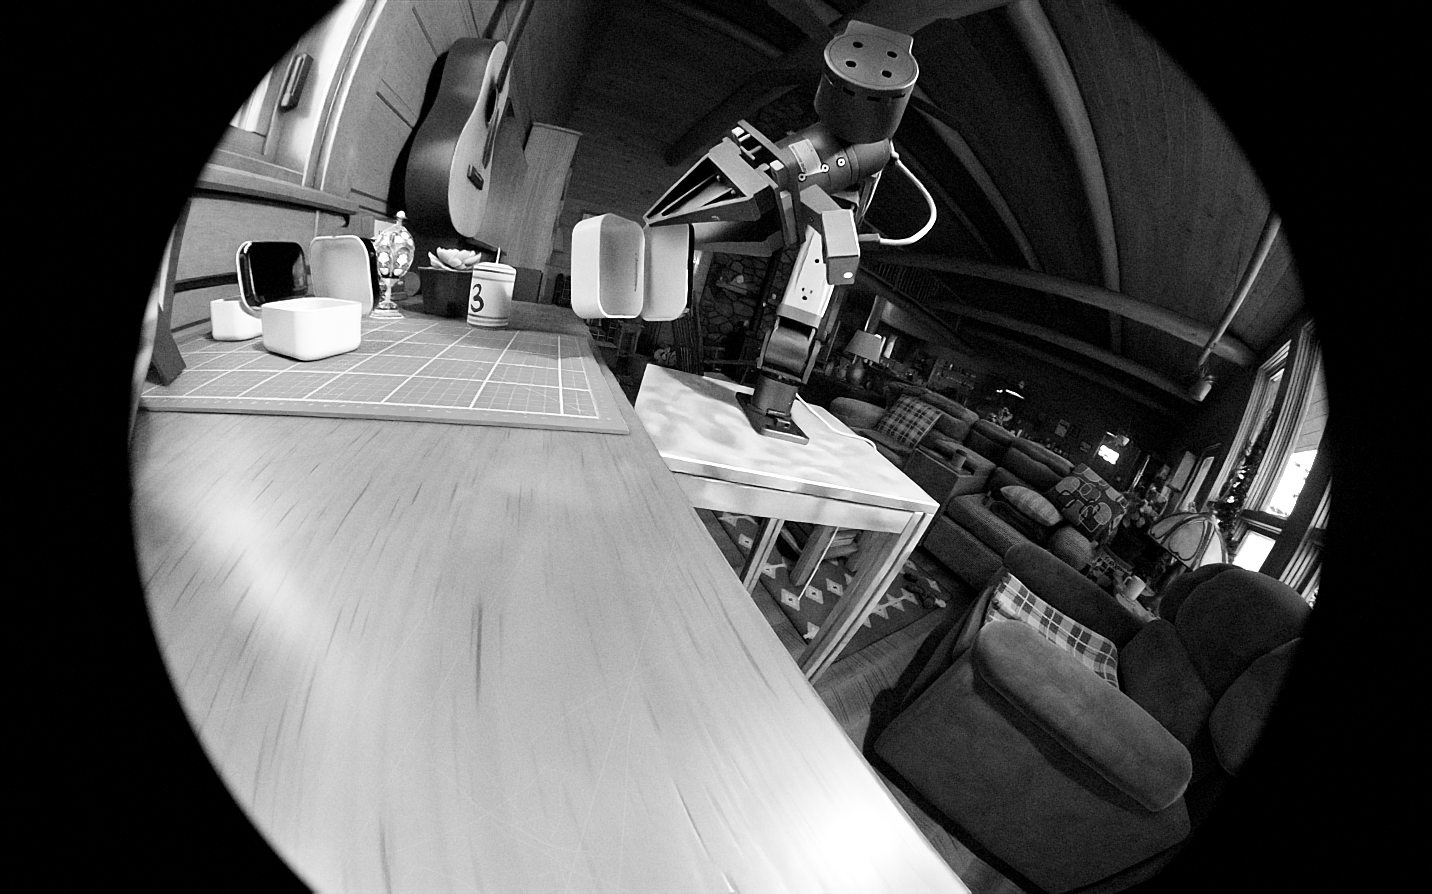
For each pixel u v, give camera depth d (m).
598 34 2.035
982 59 1.353
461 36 0.315
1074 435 6.450
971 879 0.397
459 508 0.093
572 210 3.522
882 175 5.847
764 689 0.073
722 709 0.065
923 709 0.667
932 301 6.977
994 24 0.896
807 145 0.196
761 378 0.510
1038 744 0.433
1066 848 0.286
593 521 0.111
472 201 0.584
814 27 0.837
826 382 3.214
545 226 1.701
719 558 0.114
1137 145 0.897
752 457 0.376
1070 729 0.378
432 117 0.346
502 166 0.939
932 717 0.638
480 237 0.986
